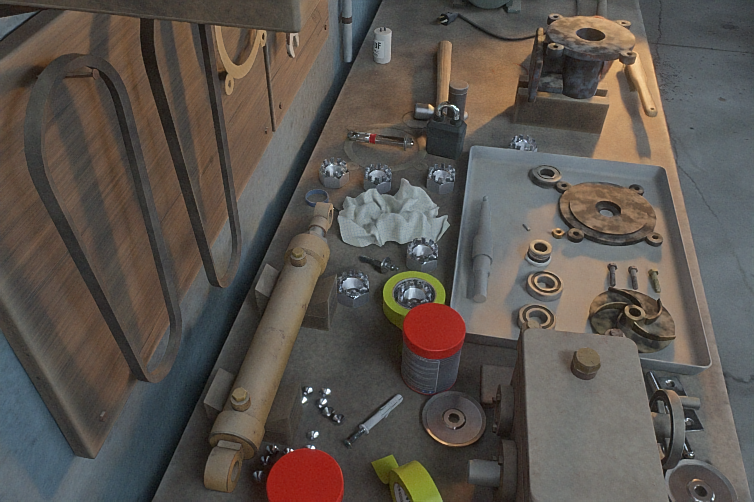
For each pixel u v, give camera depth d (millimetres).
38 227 481
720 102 3014
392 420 805
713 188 2549
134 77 581
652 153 1223
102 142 546
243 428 699
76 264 506
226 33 767
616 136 1263
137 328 655
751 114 2943
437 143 1186
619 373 658
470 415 803
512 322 918
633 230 1042
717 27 3584
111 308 544
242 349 881
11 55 429
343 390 836
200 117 729
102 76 498
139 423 739
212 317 915
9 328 480
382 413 800
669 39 3472
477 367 865
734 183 2573
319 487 641
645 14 3694
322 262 905
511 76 1426
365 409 816
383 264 975
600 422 617
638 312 910
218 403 756
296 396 759
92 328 573
